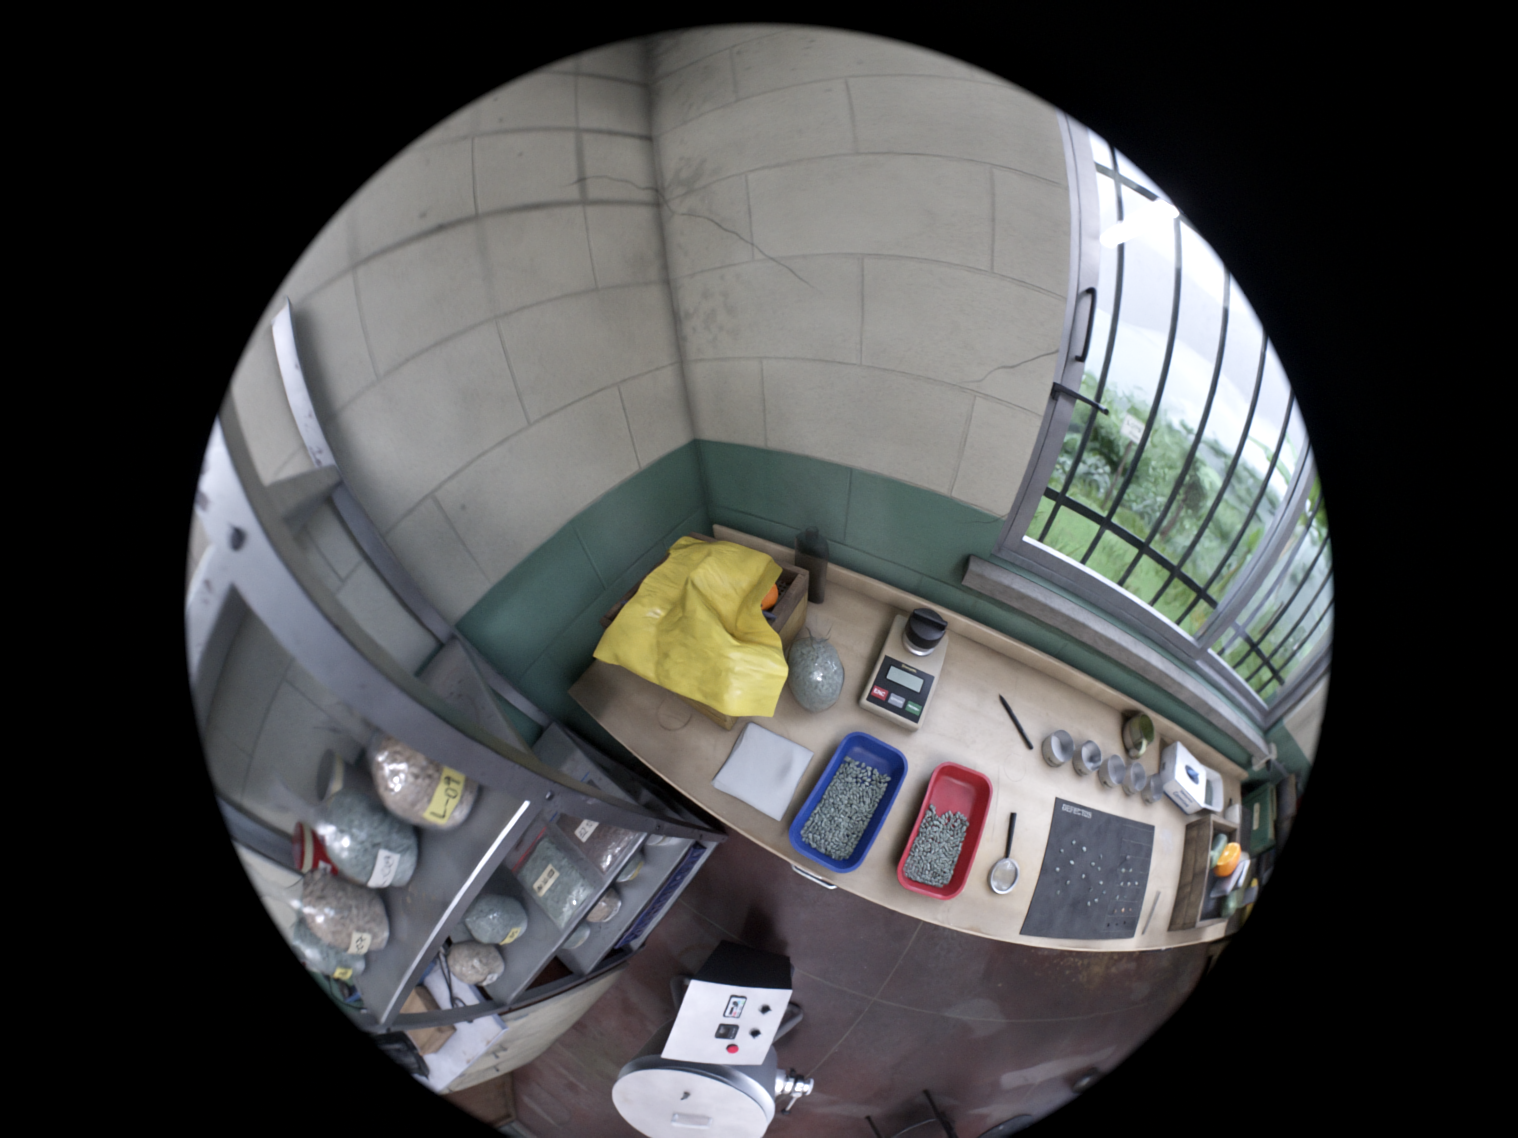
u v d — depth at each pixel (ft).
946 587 2.142
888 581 2.435
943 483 1.668
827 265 1.080
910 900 1.161
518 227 0.541
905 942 2.539
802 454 2.093
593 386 1.531
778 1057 1.465
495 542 1.417
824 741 1.831
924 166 0.386
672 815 2.671
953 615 2.150
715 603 1.812
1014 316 0.795
